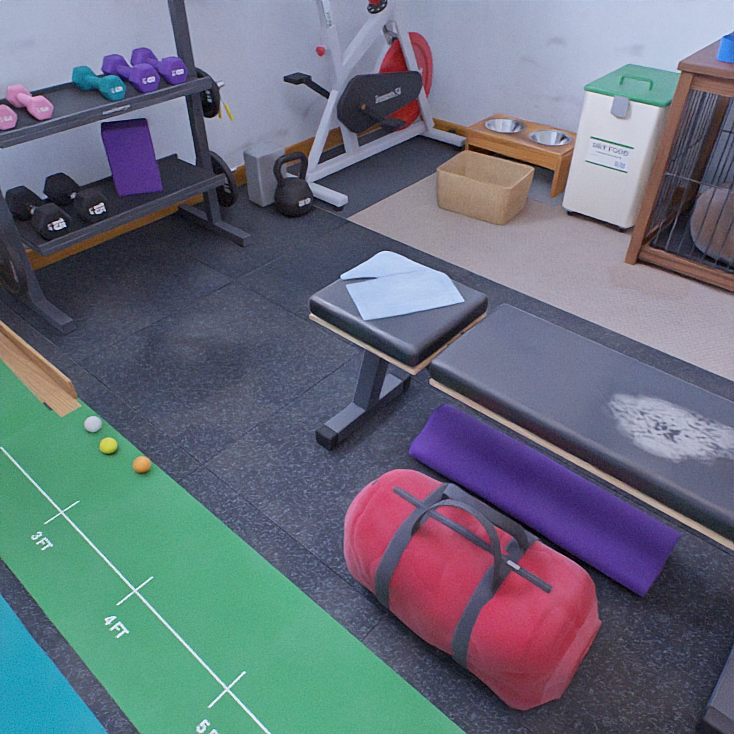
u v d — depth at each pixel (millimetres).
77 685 1184
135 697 1164
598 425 1092
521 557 1105
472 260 2370
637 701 1161
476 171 2768
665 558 1338
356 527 1201
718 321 2072
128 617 1283
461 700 1163
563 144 2699
